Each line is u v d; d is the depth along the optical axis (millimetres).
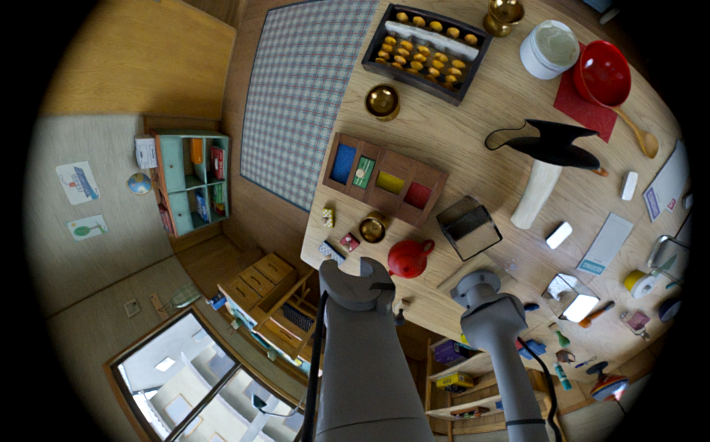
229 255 1986
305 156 1205
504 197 240
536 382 432
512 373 118
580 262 194
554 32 91
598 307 182
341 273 166
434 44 186
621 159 111
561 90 137
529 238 238
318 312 127
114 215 761
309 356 970
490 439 396
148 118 791
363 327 101
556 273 226
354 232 386
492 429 430
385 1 186
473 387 762
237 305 1067
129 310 761
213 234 2092
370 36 225
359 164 310
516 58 152
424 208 292
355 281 151
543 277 242
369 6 653
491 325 191
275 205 1522
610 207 142
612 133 109
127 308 758
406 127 269
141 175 827
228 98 1326
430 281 354
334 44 826
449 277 327
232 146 1517
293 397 952
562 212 196
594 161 89
